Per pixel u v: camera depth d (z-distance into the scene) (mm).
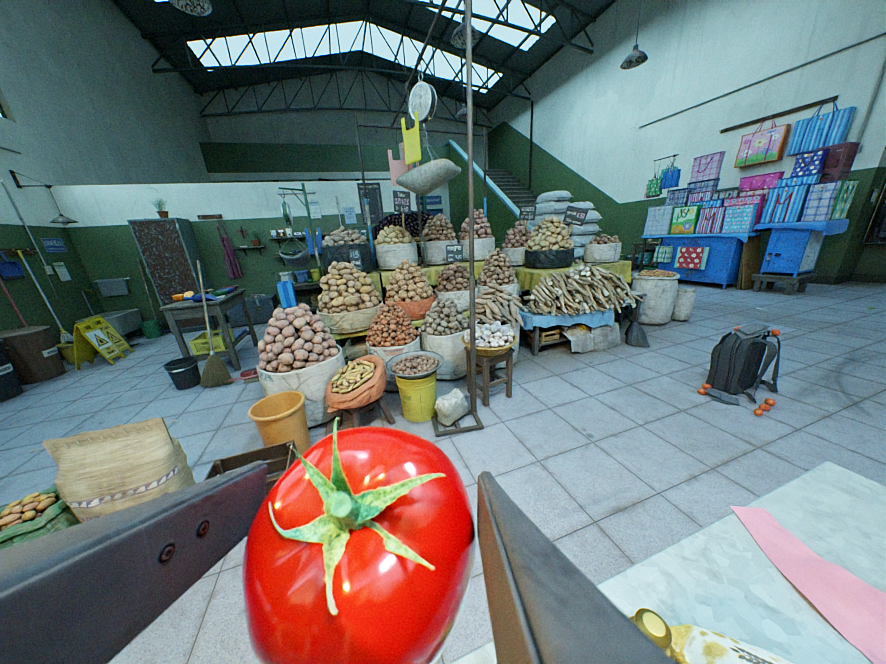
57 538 53
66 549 51
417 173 2279
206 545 77
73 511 1194
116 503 1203
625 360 2767
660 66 6763
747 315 3741
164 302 4686
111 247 4604
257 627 72
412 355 2196
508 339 2047
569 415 2023
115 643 56
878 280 4806
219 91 10303
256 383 2861
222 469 1537
